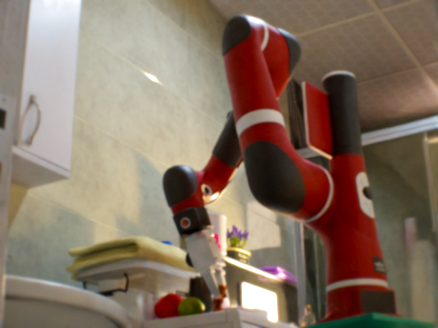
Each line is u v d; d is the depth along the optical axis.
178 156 2.857
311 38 3.631
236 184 3.207
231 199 3.142
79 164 2.343
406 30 3.573
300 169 1.683
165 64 2.914
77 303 1.479
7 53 1.290
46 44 2.077
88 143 2.404
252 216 3.272
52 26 2.116
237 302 2.775
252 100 1.740
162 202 2.699
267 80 1.781
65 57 2.140
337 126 1.826
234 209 3.146
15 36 1.316
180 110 2.939
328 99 1.871
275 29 1.942
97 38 2.562
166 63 2.922
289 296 3.159
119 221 2.459
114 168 2.496
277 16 3.447
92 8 2.571
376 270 1.672
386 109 4.366
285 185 1.655
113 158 2.503
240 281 2.827
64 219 2.228
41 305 1.441
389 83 4.071
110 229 2.409
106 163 2.464
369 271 1.665
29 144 1.931
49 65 2.071
